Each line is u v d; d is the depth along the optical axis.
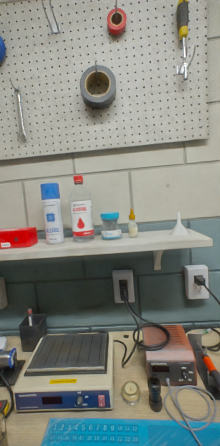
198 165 0.753
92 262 0.814
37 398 0.532
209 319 0.805
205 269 0.751
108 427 0.490
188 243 0.583
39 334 0.749
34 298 0.845
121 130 0.736
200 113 0.713
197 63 0.698
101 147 0.746
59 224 0.696
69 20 0.712
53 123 0.749
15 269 0.838
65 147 0.754
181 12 0.657
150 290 0.809
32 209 0.809
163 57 0.703
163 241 0.596
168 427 0.480
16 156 0.769
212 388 0.557
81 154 0.776
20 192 0.805
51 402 0.530
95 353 0.610
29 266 0.833
